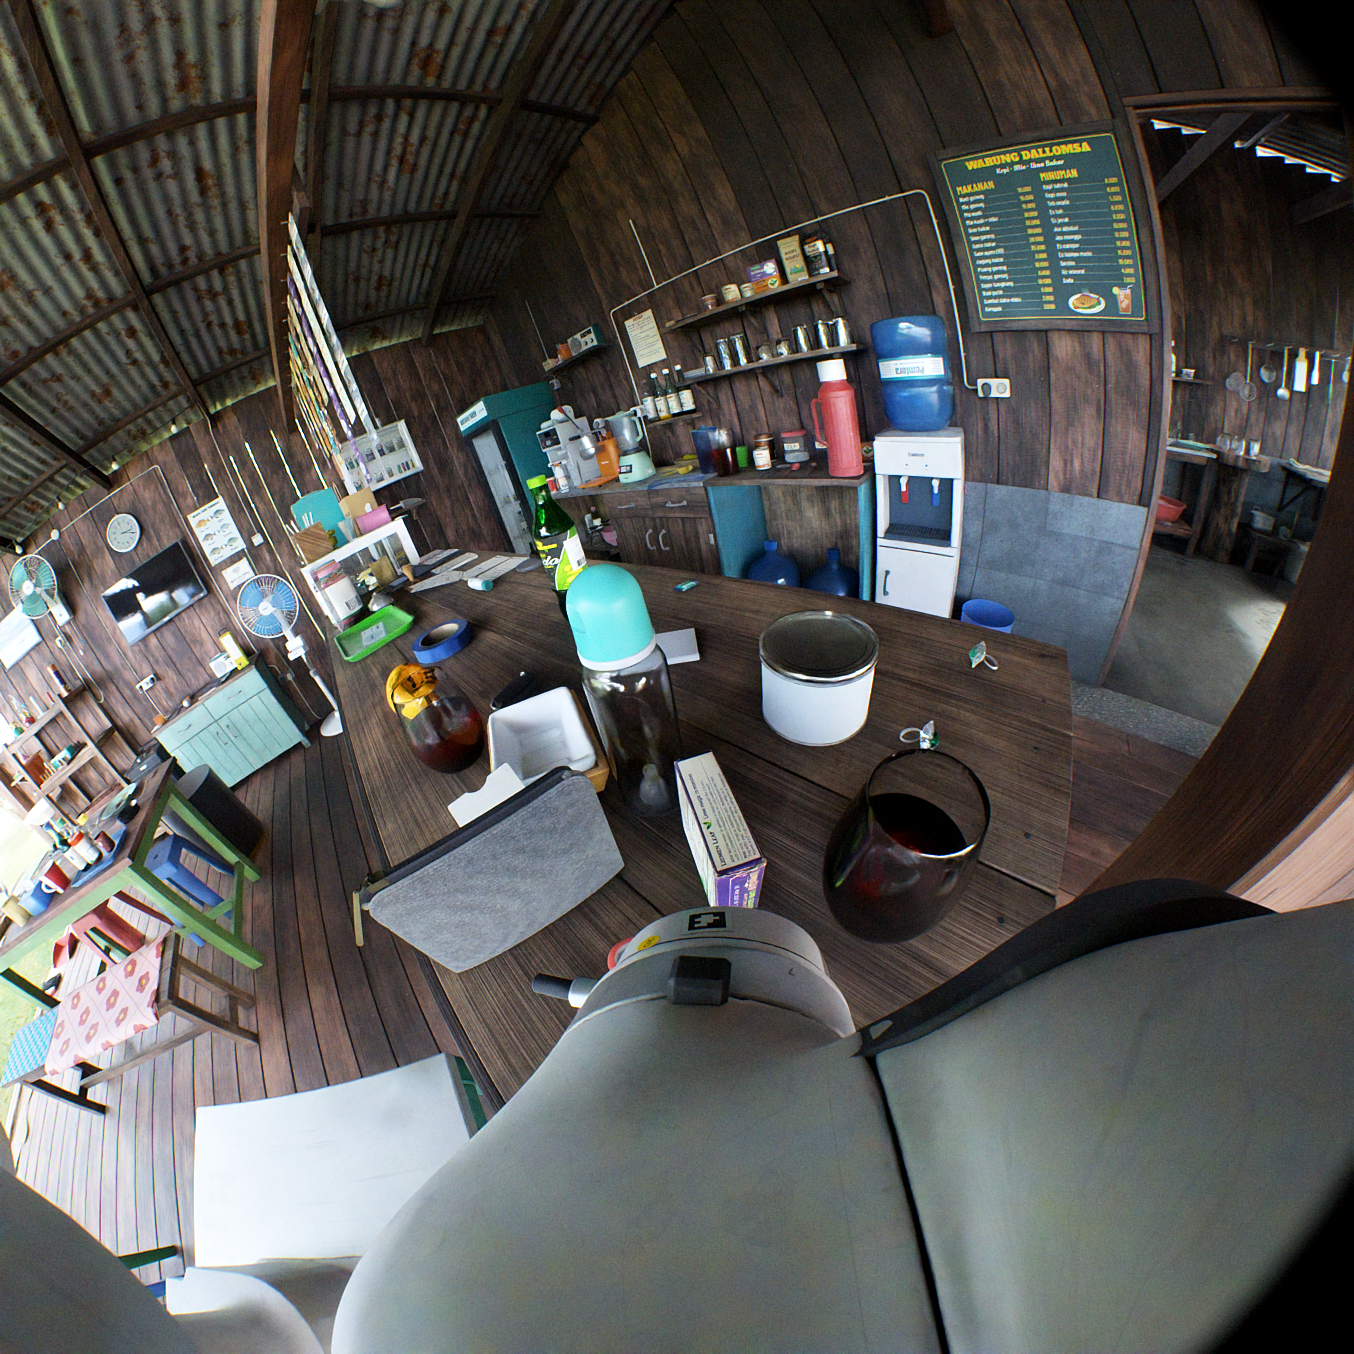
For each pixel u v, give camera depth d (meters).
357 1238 0.076
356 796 1.904
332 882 1.429
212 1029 0.697
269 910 1.348
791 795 0.254
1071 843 0.460
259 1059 0.746
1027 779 0.154
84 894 0.655
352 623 1.107
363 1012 0.902
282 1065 0.733
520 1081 0.150
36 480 1.126
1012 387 0.620
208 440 1.947
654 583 0.653
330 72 0.383
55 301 0.544
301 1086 0.673
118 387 1.185
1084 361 0.354
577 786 0.208
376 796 0.420
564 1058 0.053
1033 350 0.488
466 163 1.107
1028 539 0.808
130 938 1.027
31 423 0.826
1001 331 0.546
